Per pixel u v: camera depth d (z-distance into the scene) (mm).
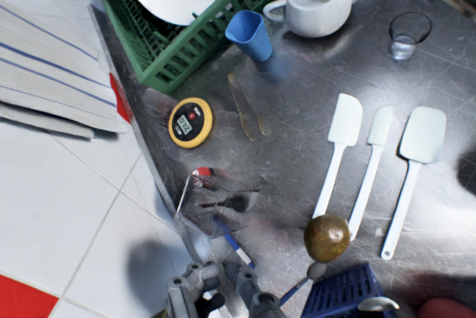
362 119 400
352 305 261
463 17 345
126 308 289
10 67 268
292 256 428
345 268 387
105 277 293
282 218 444
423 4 370
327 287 357
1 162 267
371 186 384
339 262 392
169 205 482
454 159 334
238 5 465
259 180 470
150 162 516
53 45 349
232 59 525
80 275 268
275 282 435
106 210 362
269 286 439
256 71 496
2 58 266
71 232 292
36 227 259
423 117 347
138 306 304
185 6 507
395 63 383
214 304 220
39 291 225
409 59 373
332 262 397
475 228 315
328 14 375
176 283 183
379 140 374
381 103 388
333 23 390
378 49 397
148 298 325
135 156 508
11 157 280
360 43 411
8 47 294
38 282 229
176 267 409
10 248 227
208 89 543
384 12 396
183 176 548
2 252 220
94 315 253
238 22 431
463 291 314
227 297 429
